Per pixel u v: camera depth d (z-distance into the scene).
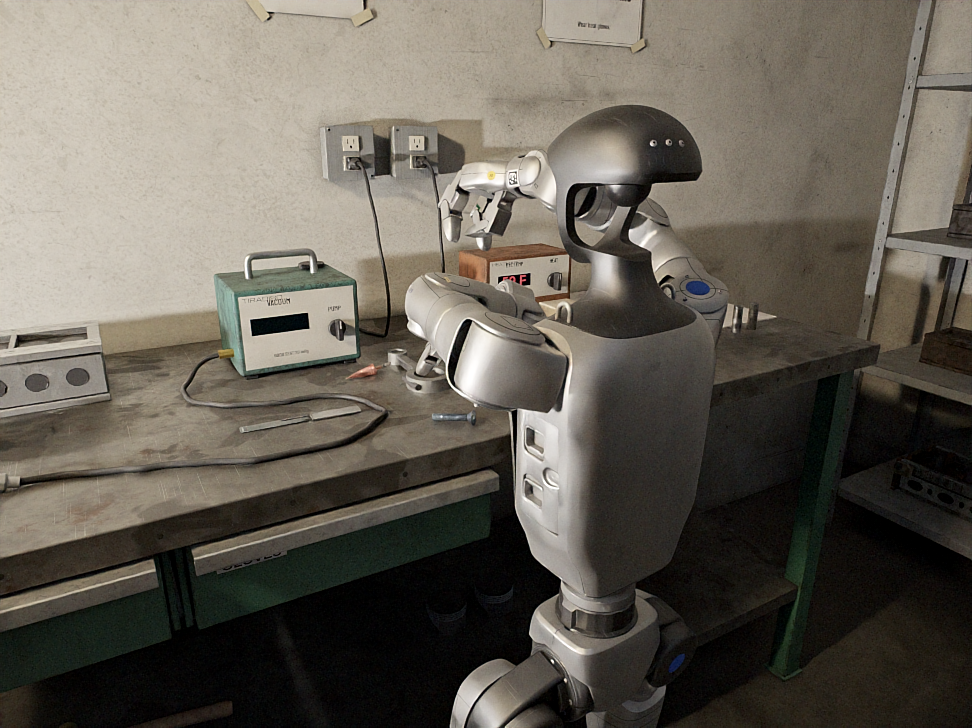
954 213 2.053
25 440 0.972
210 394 1.144
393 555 0.976
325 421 1.042
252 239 1.428
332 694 1.323
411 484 0.943
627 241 0.704
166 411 1.074
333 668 1.386
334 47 1.402
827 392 1.496
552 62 1.661
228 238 1.404
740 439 2.468
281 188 1.428
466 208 1.656
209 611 0.858
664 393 0.661
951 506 2.172
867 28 2.189
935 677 1.734
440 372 1.207
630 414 0.640
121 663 1.395
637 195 0.635
